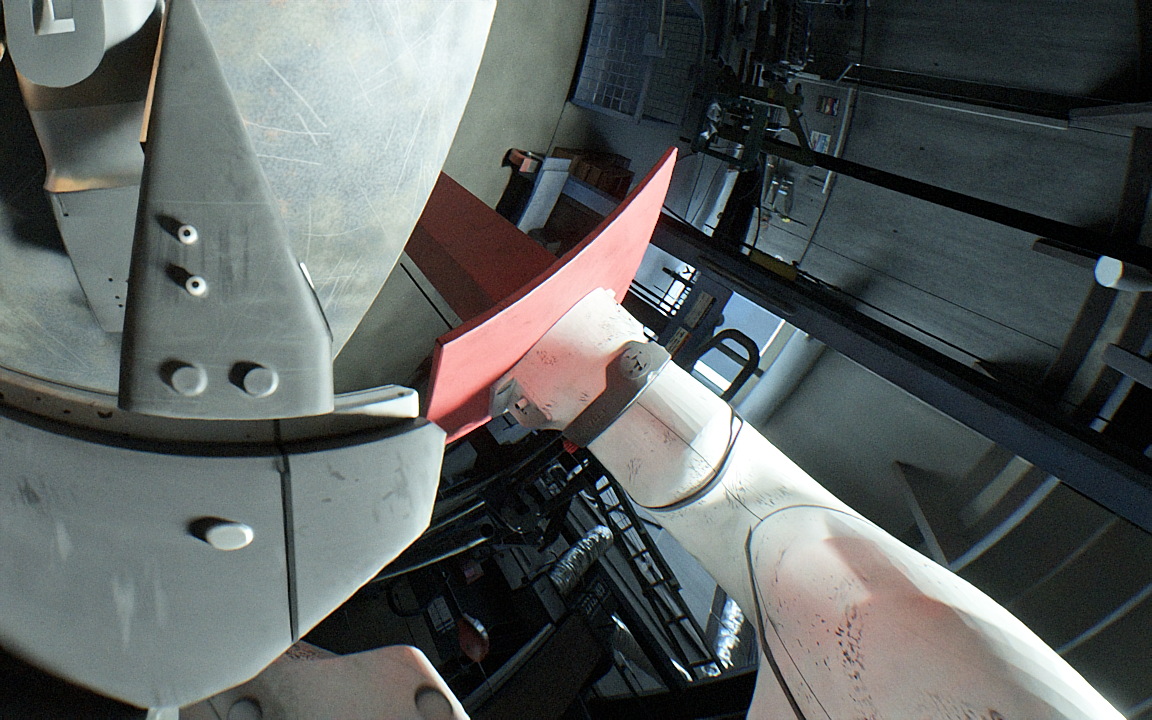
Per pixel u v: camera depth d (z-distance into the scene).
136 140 0.089
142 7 0.087
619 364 0.097
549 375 0.150
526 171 1.050
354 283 0.144
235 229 0.051
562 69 1.211
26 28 0.070
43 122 0.085
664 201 1.583
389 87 0.138
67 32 0.071
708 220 2.357
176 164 0.059
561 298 0.186
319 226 0.139
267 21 0.131
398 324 1.210
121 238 0.091
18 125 0.123
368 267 0.144
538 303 0.180
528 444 0.426
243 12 0.129
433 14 0.138
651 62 0.828
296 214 0.137
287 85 0.133
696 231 0.684
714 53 1.381
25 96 0.085
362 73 0.136
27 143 0.124
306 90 0.134
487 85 1.159
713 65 1.587
